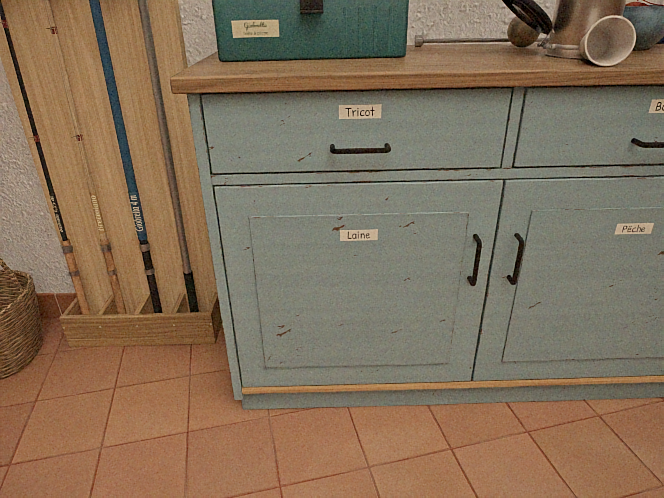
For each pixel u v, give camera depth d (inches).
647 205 36.79
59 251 57.87
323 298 40.19
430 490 39.79
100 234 51.89
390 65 33.92
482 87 32.64
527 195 36.21
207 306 60.13
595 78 31.48
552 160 34.92
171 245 55.90
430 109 33.01
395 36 36.94
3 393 50.36
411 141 34.06
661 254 38.74
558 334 42.51
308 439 44.61
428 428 45.46
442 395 47.44
